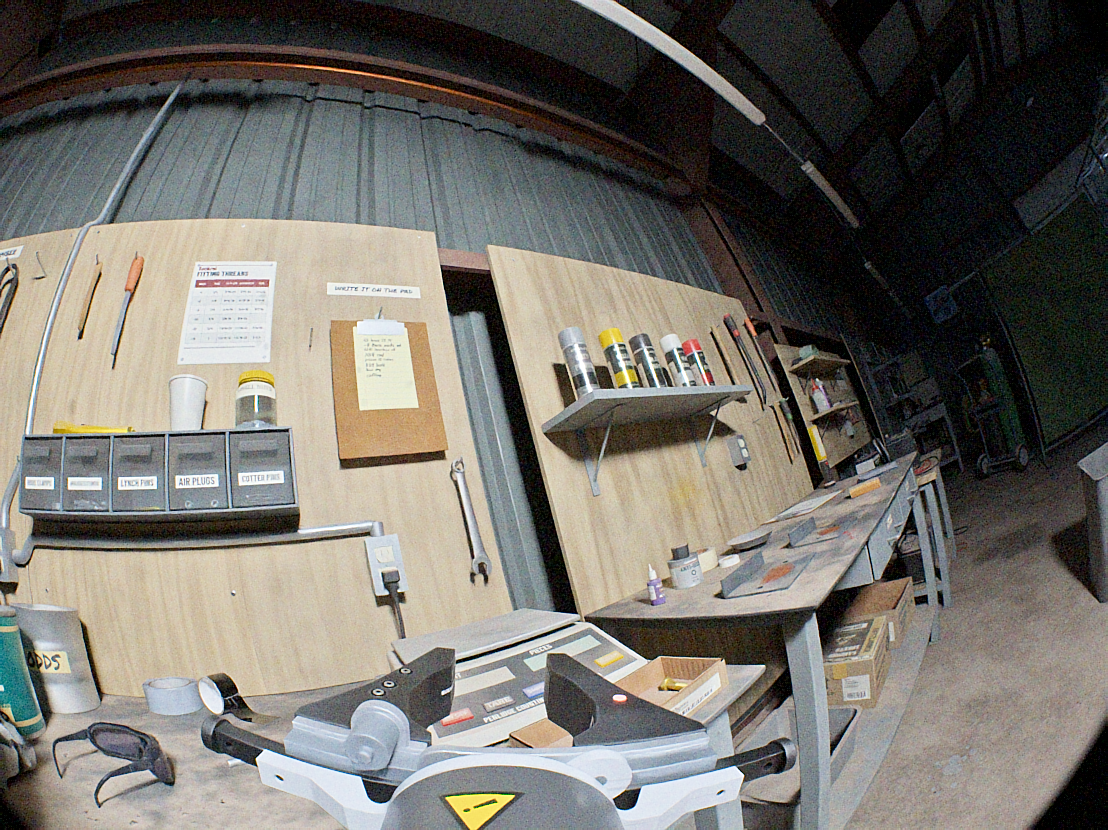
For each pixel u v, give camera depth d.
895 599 1.161
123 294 0.616
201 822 0.120
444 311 1.042
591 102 2.975
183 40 1.184
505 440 1.238
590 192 2.160
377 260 1.004
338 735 0.080
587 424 1.046
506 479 1.188
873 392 3.177
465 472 0.893
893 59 2.717
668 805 0.063
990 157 3.257
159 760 0.161
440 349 0.990
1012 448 1.861
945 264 4.817
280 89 1.378
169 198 0.946
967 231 4.132
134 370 0.592
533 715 0.342
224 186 1.075
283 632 0.575
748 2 2.306
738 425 1.506
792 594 0.511
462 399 0.964
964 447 3.851
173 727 0.290
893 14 2.055
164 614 0.466
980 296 4.220
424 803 0.050
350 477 0.765
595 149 2.435
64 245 0.532
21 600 0.262
